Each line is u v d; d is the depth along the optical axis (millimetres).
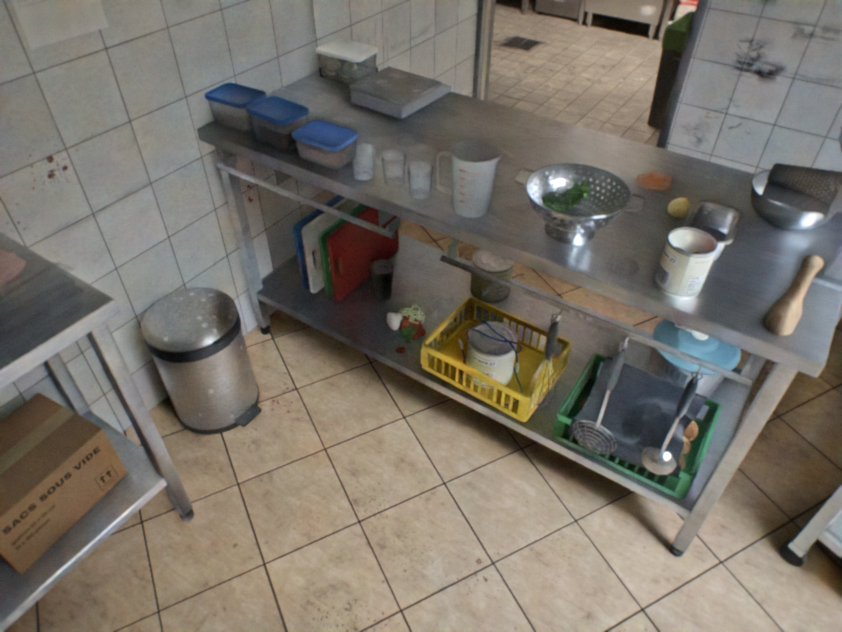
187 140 1933
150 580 1789
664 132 2911
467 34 3096
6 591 1517
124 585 1778
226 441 2149
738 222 1442
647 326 2583
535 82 4472
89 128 1655
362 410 2251
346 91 2146
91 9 1537
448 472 2059
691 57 2664
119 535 1891
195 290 2056
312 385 2339
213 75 1921
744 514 1948
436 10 2792
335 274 2227
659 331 1961
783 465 2082
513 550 1859
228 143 1879
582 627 1696
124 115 1725
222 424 2149
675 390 1868
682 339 1912
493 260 2281
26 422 1636
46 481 1517
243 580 1790
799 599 1754
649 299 1341
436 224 1576
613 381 1429
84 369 1939
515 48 4968
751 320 1290
